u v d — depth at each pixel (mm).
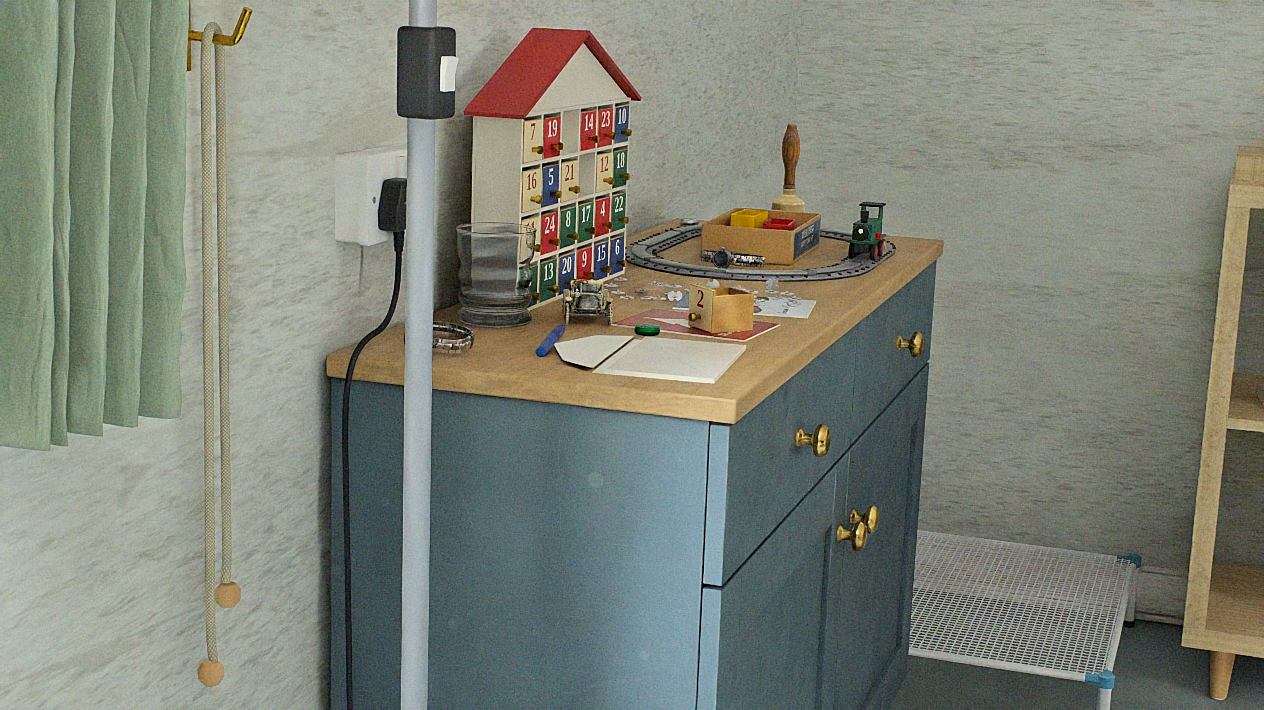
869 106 3404
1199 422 3319
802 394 1880
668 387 1639
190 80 1487
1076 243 3329
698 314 1894
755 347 1827
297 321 1698
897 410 2436
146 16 1226
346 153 1750
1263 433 3287
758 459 1729
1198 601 2959
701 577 1651
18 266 1189
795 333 1905
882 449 2358
